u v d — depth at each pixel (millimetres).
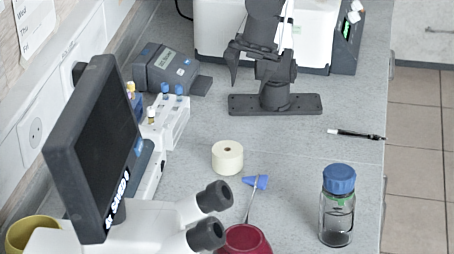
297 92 1729
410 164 2968
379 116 1653
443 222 2712
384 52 1867
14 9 1246
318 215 1332
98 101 807
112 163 829
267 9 1289
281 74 1574
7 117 1208
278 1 1283
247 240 1228
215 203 876
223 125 1628
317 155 1545
